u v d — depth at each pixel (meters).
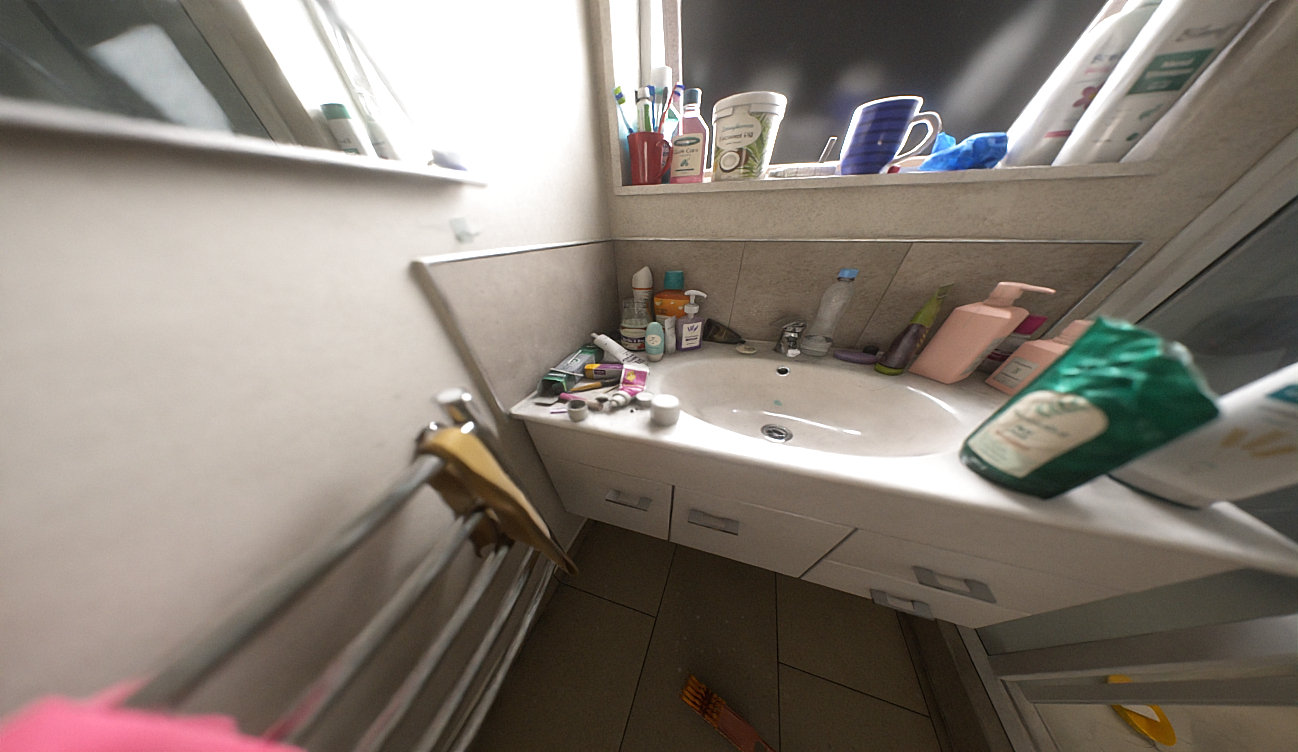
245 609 0.161
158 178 0.175
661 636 0.750
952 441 0.439
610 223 0.690
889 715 0.626
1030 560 0.379
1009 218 0.494
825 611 0.793
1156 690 0.417
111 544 0.187
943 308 0.599
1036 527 0.340
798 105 0.661
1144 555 0.321
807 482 0.407
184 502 0.210
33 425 0.158
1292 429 0.254
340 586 0.318
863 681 0.673
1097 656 0.461
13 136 0.140
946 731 0.606
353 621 0.339
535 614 0.502
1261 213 0.401
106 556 0.186
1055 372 0.306
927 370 0.579
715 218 0.620
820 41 0.574
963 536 0.386
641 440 0.436
